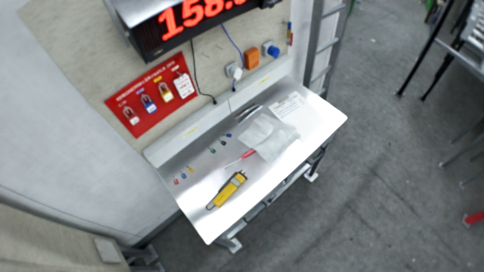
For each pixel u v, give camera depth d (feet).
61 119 2.031
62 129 2.111
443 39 9.950
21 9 0.968
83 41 1.549
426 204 5.473
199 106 3.326
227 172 3.436
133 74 2.182
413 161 6.244
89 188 2.993
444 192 5.556
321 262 5.111
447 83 7.973
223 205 3.172
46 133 1.964
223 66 3.091
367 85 8.059
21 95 1.506
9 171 1.766
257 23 2.920
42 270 1.757
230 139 3.740
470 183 5.530
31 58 1.400
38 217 2.252
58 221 2.829
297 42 4.333
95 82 1.903
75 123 2.209
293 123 3.784
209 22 1.849
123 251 4.203
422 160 6.221
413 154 6.370
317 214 5.775
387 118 7.185
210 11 1.710
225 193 3.176
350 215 5.654
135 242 5.227
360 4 11.299
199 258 5.409
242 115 3.980
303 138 3.617
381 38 9.792
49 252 2.048
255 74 3.671
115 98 2.185
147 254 5.227
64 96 1.909
